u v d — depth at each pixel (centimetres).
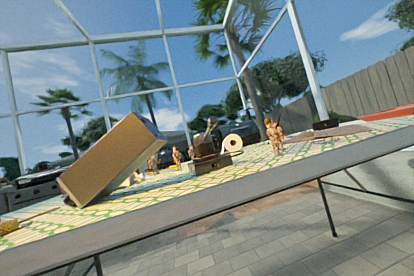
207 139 38.1
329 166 26.1
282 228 108.7
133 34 262.6
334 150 26.8
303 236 96.0
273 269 78.5
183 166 65.7
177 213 21.0
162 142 35.2
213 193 22.2
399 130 29.9
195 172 33.6
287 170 24.6
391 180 100.0
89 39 247.1
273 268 79.0
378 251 74.0
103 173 29.5
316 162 25.7
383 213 98.5
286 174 24.5
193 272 89.5
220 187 22.5
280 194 165.4
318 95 138.5
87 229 19.0
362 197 119.8
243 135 207.3
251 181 23.4
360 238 84.0
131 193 32.6
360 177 117.9
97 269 66.6
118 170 29.5
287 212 127.3
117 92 928.7
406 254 69.3
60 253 18.2
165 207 20.8
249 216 136.1
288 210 130.0
